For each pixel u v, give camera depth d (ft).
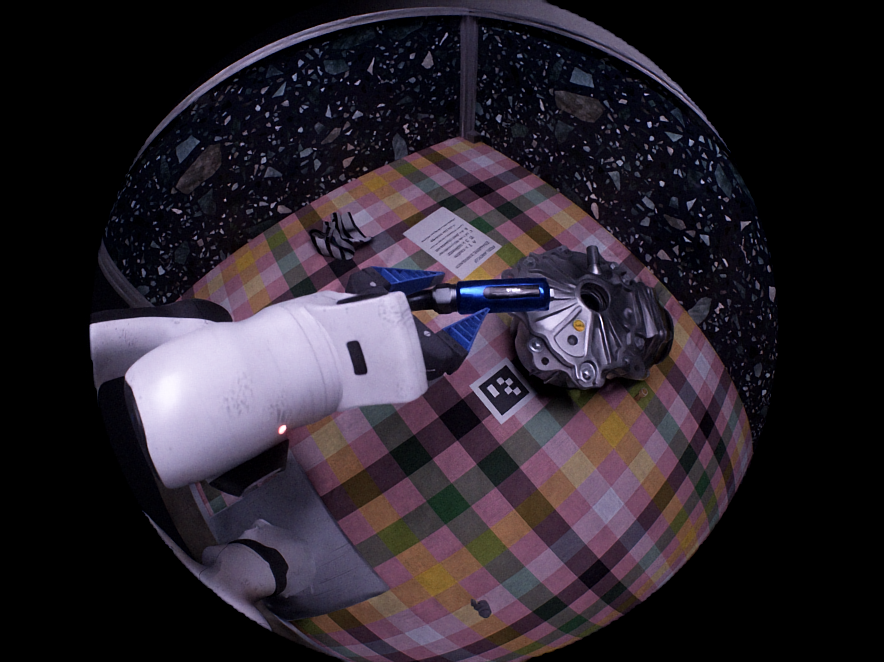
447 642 1.108
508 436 1.775
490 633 1.136
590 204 2.500
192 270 2.287
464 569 1.409
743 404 1.632
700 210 1.479
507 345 2.040
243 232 2.463
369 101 2.230
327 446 1.771
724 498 1.235
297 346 0.538
